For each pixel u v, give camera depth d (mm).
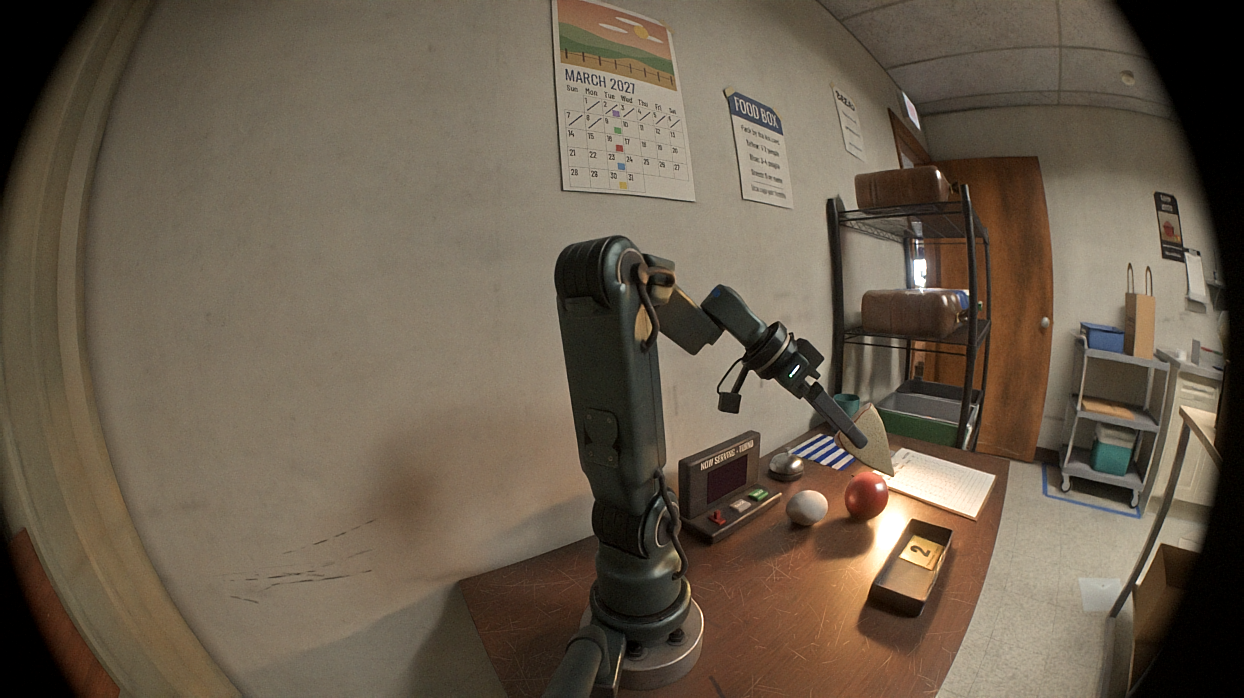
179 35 156
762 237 815
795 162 874
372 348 450
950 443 920
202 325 314
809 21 932
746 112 755
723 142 727
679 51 643
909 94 1556
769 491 693
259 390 369
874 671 270
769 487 747
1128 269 584
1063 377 1243
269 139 325
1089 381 1040
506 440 562
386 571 476
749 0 753
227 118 277
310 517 414
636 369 289
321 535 422
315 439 416
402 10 373
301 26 295
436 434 507
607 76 567
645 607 334
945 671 218
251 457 365
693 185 689
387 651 475
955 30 779
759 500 665
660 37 611
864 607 374
